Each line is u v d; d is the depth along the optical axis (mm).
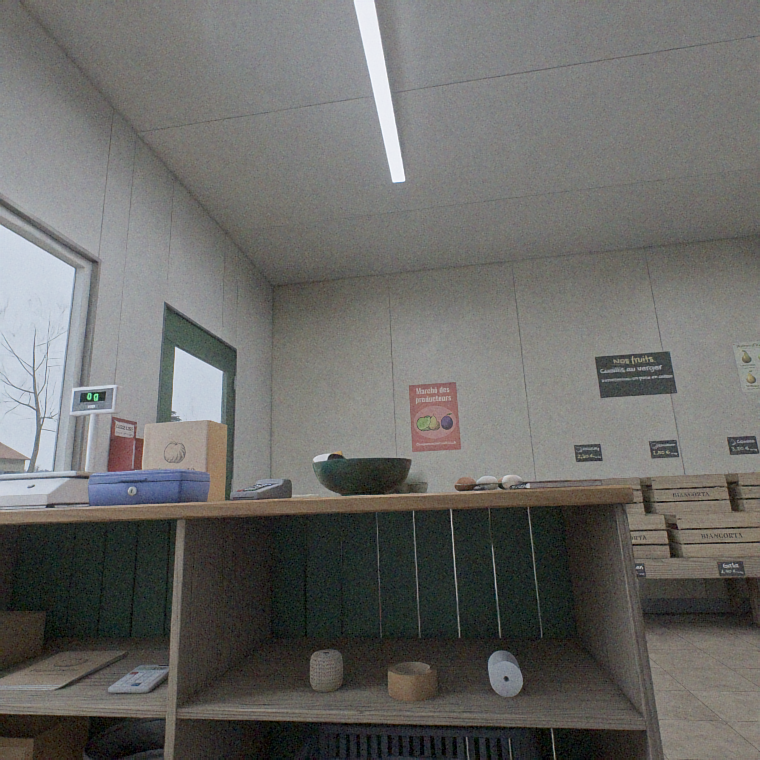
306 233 4077
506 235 4231
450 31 2357
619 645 1067
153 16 2230
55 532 1813
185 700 1107
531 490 1031
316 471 1364
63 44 2347
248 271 4430
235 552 1402
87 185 2471
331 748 1416
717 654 2842
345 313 4835
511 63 2545
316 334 4833
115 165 2699
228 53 2427
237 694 1137
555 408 4328
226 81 2587
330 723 1530
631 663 995
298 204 3677
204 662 1197
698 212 3992
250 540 1507
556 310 4522
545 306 4546
